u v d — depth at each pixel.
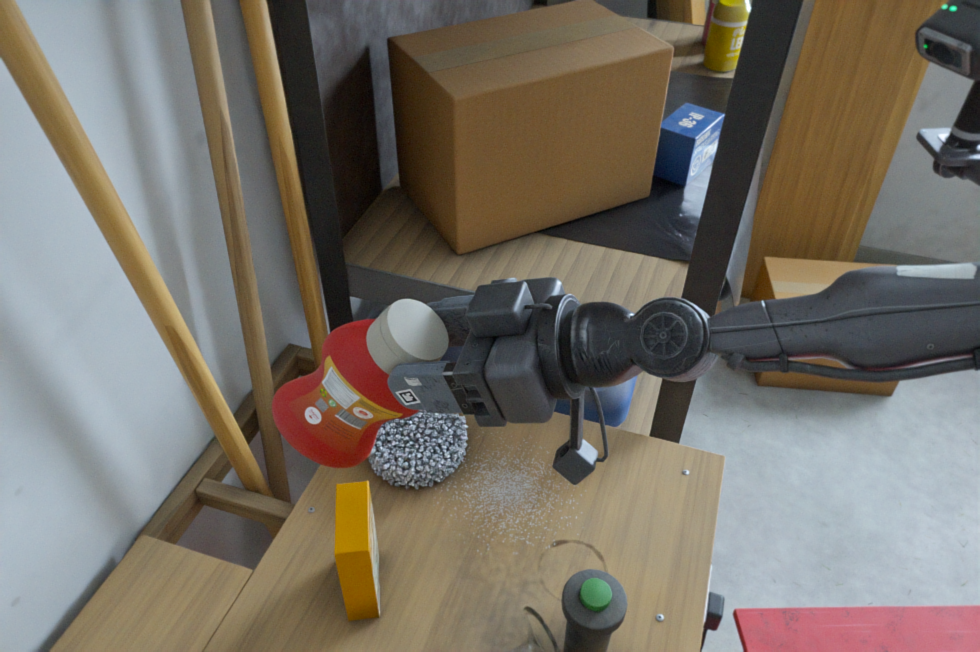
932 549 1.790
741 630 0.851
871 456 1.986
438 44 0.942
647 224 1.034
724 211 0.747
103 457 0.751
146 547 0.791
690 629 0.734
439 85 0.860
